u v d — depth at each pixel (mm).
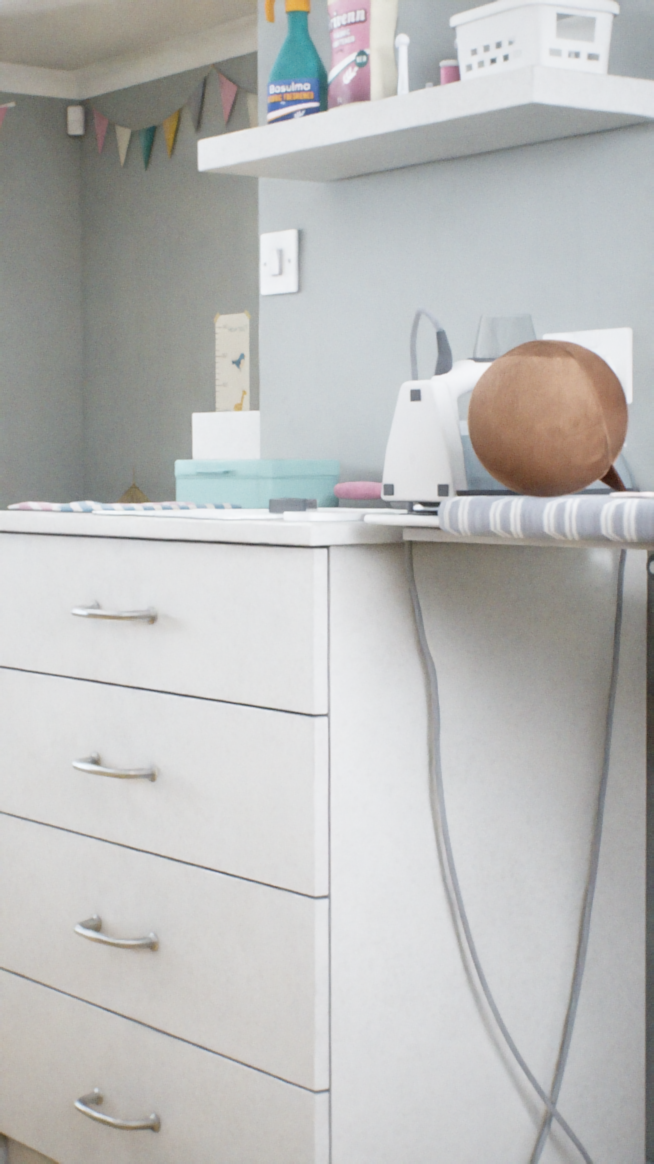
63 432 8374
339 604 2217
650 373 2478
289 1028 2259
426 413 2075
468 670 2318
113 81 8134
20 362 8255
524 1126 2390
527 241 2641
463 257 2740
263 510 2672
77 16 7253
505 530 1886
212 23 7371
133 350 8100
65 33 7536
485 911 2345
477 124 2472
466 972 2333
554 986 2407
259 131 2740
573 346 1864
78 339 8395
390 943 2272
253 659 2291
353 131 2580
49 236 8306
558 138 2580
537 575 2369
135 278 8072
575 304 2575
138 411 8085
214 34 7491
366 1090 2261
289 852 2248
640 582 2458
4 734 2754
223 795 2346
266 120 3082
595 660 2423
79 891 2610
